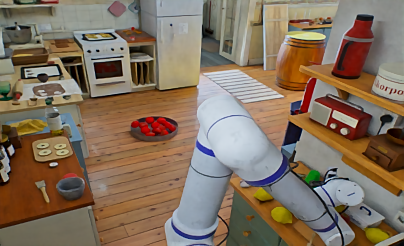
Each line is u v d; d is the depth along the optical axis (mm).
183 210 1109
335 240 1087
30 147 1989
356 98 1484
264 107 4404
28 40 3851
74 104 2724
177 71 4638
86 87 4342
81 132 2903
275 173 826
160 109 4235
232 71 5599
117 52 4172
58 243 1666
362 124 1356
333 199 1209
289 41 4603
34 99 2667
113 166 3129
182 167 3157
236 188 1710
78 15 4260
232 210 1881
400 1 1209
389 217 1496
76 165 1848
